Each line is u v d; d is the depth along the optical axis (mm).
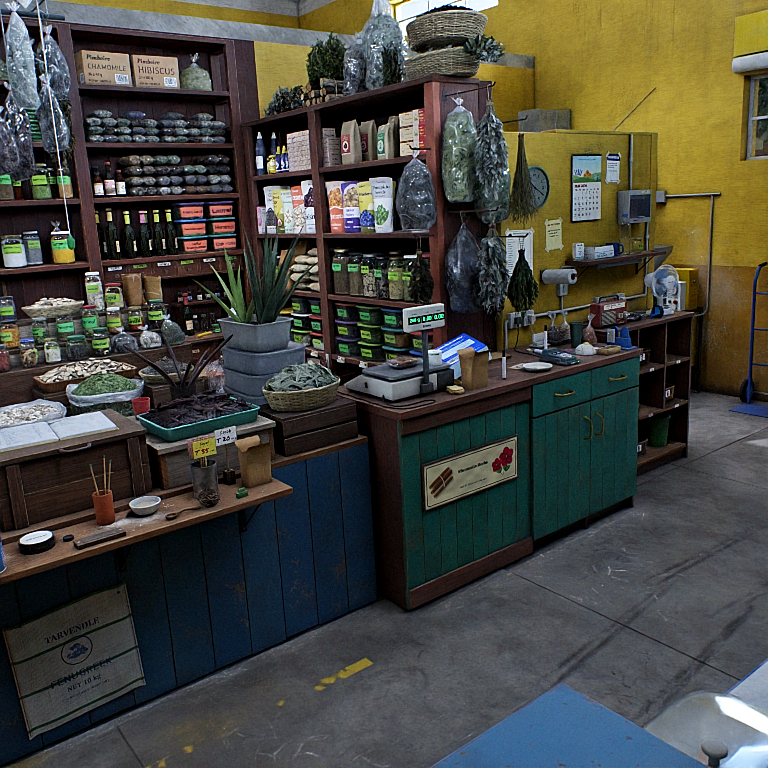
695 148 6263
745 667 2773
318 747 2476
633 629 3054
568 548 3782
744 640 2938
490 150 3534
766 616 3094
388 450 3173
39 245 4759
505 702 2649
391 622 3195
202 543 2791
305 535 3077
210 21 5355
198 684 2842
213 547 2822
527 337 4340
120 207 5142
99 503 2442
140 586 2663
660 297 4712
